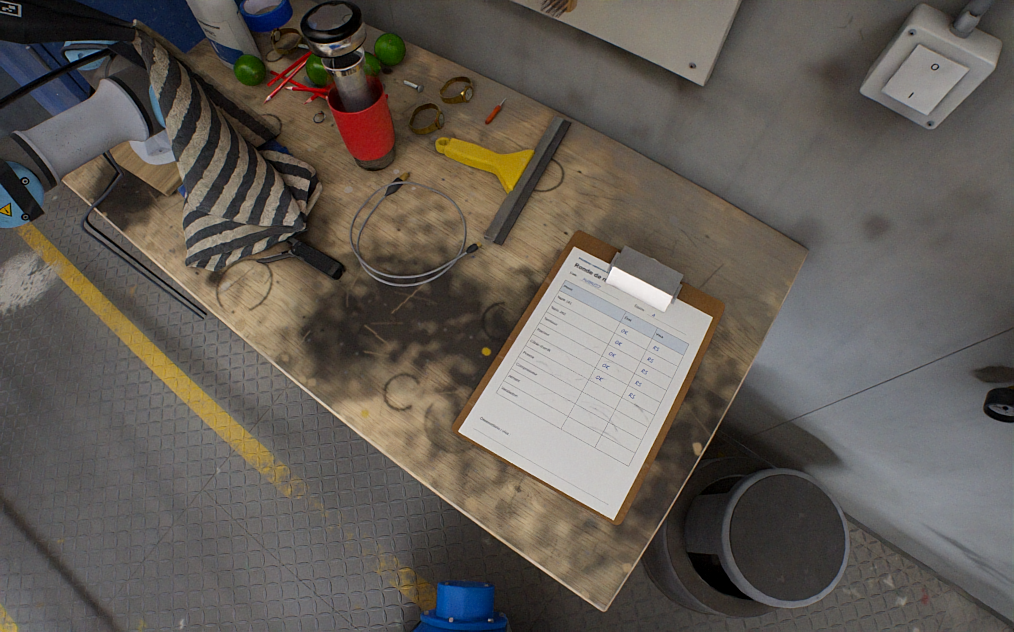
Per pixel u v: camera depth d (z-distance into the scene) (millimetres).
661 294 667
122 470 1465
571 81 738
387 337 668
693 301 674
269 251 721
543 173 759
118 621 1301
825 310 783
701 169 722
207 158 586
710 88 603
